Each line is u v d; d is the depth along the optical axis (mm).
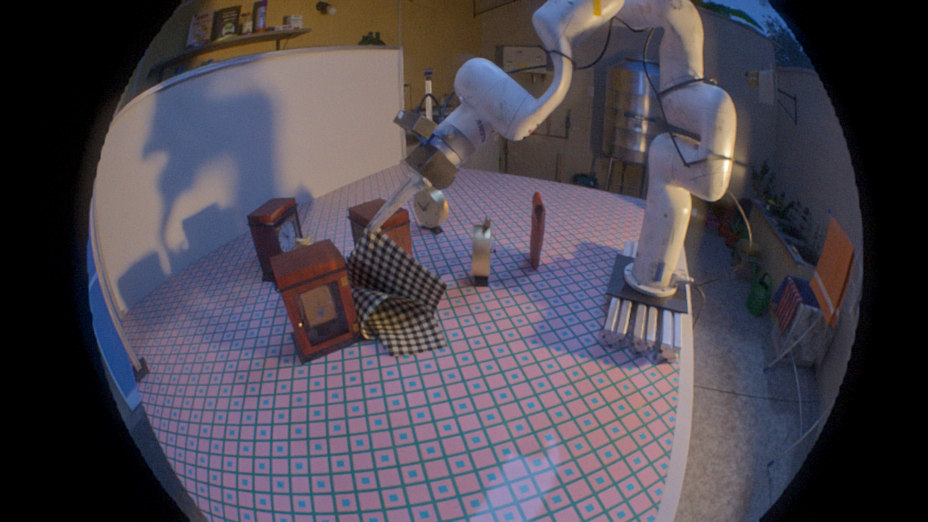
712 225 2839
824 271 806
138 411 858
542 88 3510
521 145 3950
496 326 633
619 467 362
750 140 2579
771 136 2394
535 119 446
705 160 431
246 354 529
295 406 445
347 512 305
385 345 571
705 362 1446
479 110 467
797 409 951
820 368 1046
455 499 338
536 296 714
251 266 813
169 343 507
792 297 1243
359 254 585
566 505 323
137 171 539
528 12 3117
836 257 683
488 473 373
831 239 747
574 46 418
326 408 451
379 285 619
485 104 451
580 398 477
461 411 464
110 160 386
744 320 1693
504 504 331
